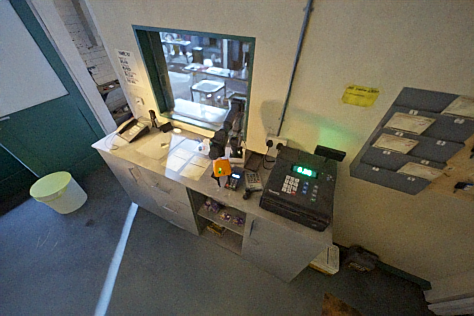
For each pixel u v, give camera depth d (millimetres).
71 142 2073
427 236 1209
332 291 1491
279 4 781
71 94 1917
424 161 857
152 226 1872
